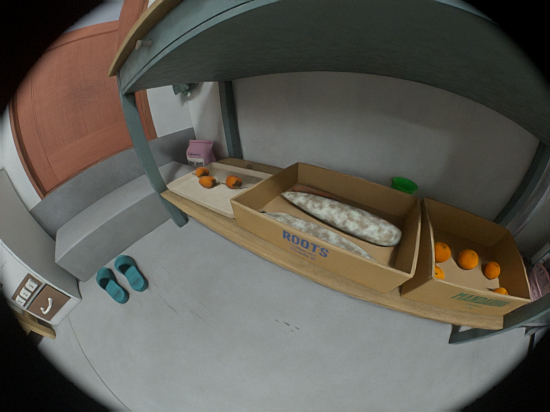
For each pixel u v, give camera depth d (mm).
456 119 288
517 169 209
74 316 202
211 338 328
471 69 70
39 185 246
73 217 449
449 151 361
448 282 167
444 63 98
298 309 425
